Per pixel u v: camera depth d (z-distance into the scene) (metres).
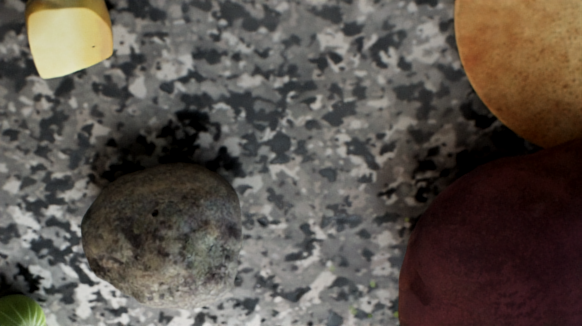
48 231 0.443
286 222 0.441
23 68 0.400
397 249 0.449
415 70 0.401
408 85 0.405
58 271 0.455
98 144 0.419
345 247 0.448
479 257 0.390
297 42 0.395
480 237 0.390
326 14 0.388
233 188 0.417
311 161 0.424
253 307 0.466
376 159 0.423
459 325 0.394
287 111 0.411
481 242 0.390
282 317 0.470
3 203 0.435
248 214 0.438
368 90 0.406
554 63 0.396
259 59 0.398
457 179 0.429
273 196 0.433
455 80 0.404
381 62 0.399
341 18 0.389
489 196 0.393
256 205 0.436
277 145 0.420
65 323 0.471
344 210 0.437
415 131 0.416
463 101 0.409
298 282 0.458
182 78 0.403
